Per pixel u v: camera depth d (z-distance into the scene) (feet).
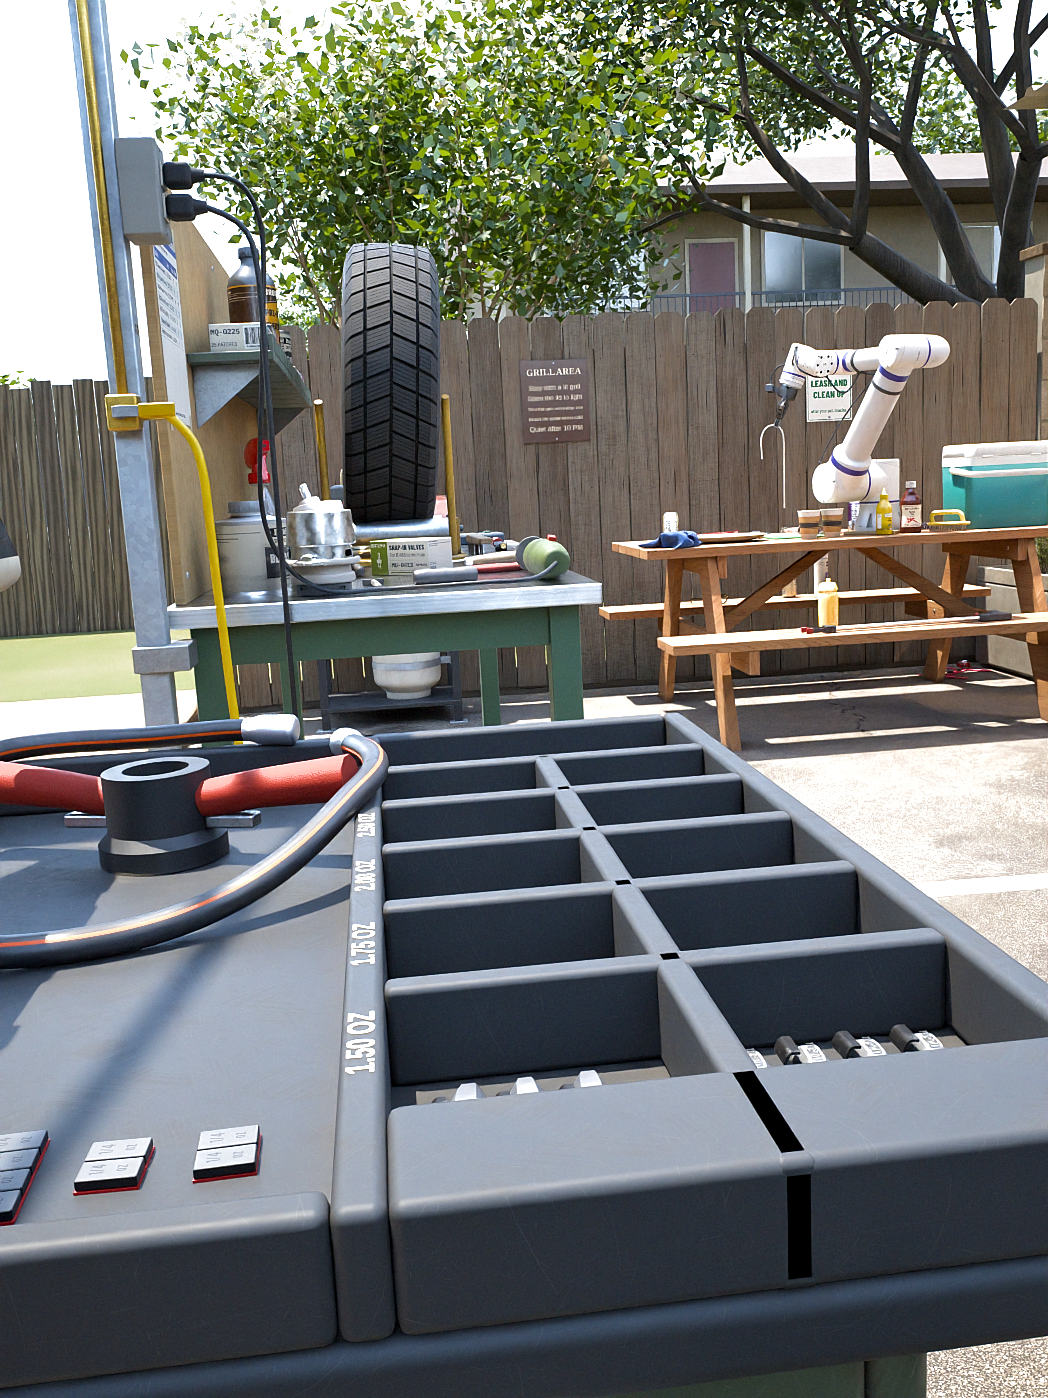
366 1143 1.048
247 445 6.853
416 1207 0.959
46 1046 1.542
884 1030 1.451
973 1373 4.632
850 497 16.266
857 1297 1.022
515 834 1.946
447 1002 1.377
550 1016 1.396
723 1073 1.139
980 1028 1.376
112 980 1.745
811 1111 1.063
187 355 6.370
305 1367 0.971
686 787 2.234
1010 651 19.355
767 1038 1.434
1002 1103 1.060
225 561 6.124
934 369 19.890
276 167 27.171
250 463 6.871
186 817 2.252
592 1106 1.090
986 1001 1.357
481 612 5.927
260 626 5.809
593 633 19.932
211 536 5.263
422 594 5.749
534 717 17.972
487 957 1.663
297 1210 0.956
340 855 2.289
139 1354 0.947
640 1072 1.397
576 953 1.678
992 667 20.271
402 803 2.179
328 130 22.492
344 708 17.653
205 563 6.530
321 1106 1.356
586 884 1.689
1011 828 11.417
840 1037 1.376
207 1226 0.943
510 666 19.853
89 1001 1.675
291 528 5.852
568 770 2.485
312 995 1.657
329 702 18.187
